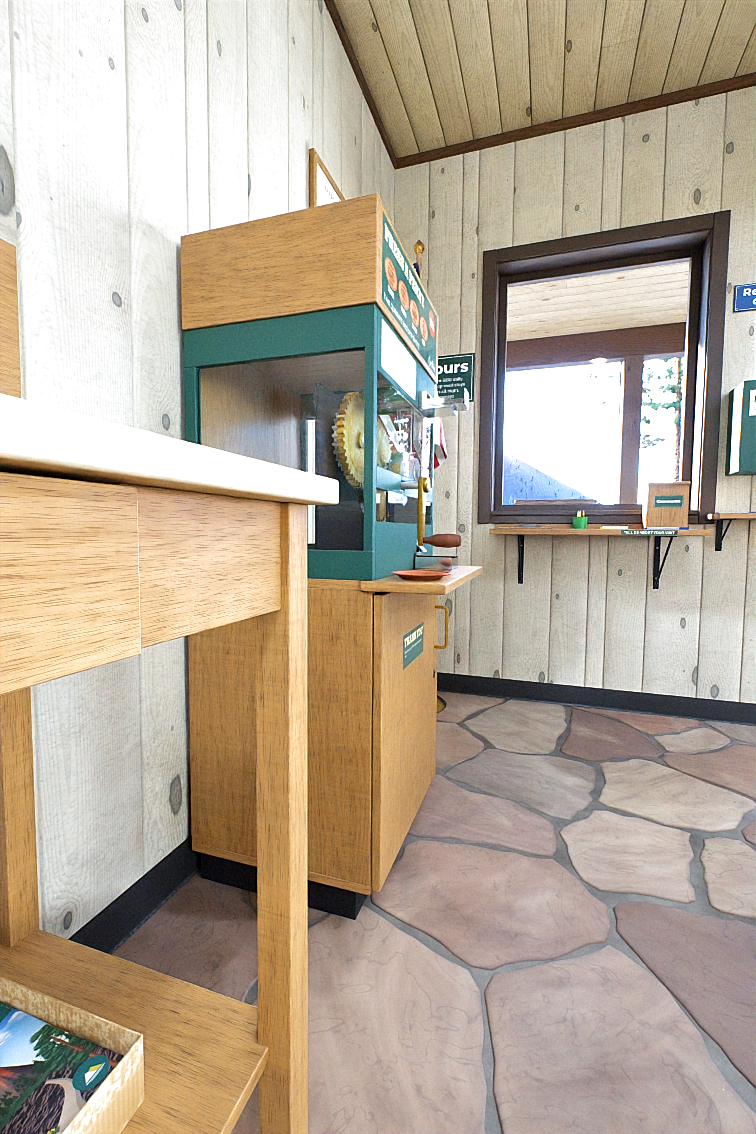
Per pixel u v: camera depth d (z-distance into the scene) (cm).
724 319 212.5
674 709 228.4
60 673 28.3
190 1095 54.2
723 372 215.1
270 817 57.4
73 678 89.0
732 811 150.7
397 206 255.9
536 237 235.8
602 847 132.8
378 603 99.3
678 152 215.7
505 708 237.9
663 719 225.5
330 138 182.5
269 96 143.5
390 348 105.7
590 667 239.2
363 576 99.7
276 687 56.2
